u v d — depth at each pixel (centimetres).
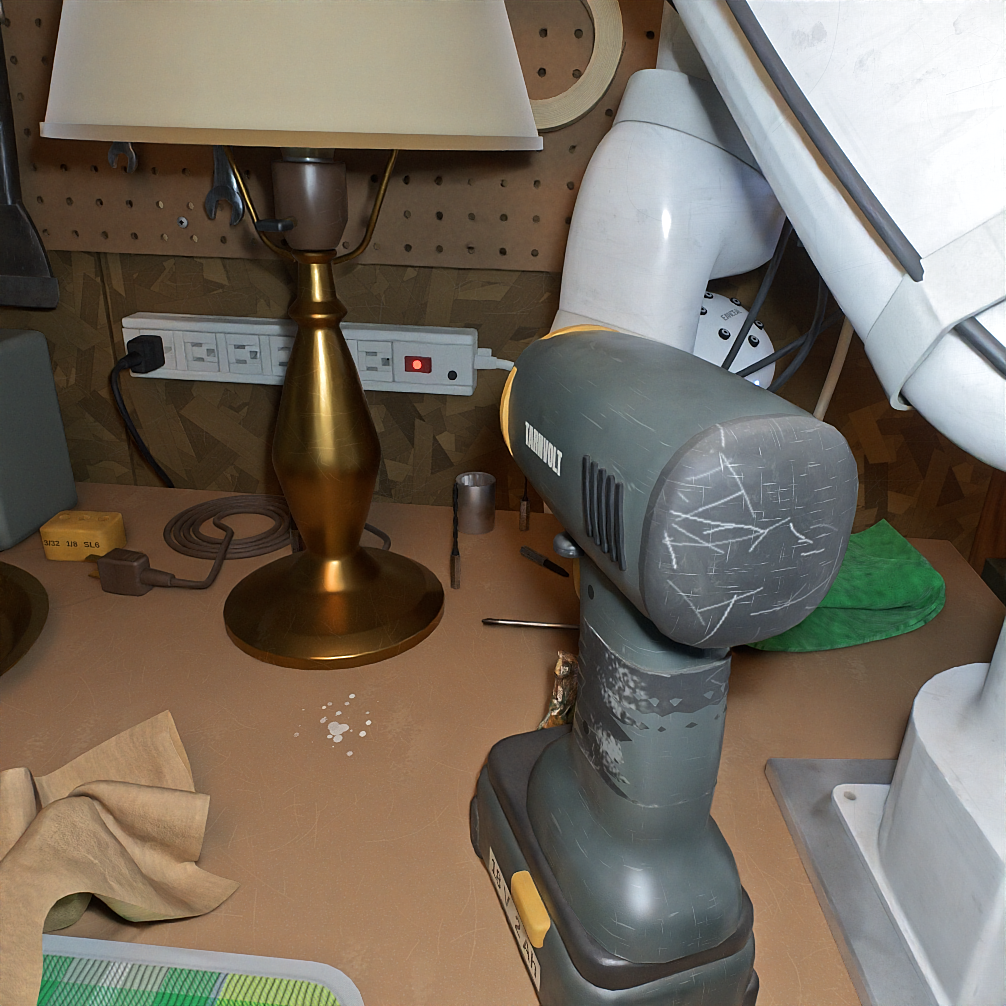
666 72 36.6
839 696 48.6
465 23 36.7
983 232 17.9
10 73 64.7
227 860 36.6
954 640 54.4
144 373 69.9
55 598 56.1
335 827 38.5
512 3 59.4
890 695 48.8
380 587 53.6
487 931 33.7
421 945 33.0
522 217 65.1
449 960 32.5
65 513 62.2
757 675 50.3
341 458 48.7
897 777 34.3
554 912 28.5
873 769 41.4
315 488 49.2
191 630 53.0
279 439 49.3
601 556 22.7
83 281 73.2
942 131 18.5
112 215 68.3
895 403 22.2
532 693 48.0
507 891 32.8
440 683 48.7
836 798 38.8
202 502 70.9
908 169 19.2
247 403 76.2
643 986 27.0
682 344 39.4
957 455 71.5
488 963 32.4
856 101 20.0
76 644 51.3
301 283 46.7
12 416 59.9
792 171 22.4
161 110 33.3
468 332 69.6
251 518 68.3
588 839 27.7
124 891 29.0
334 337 47.9
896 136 19.3
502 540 65.9
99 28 34.3
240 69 32.8
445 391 70.7
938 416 20.9
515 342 71.5
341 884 35.6
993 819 28.3
